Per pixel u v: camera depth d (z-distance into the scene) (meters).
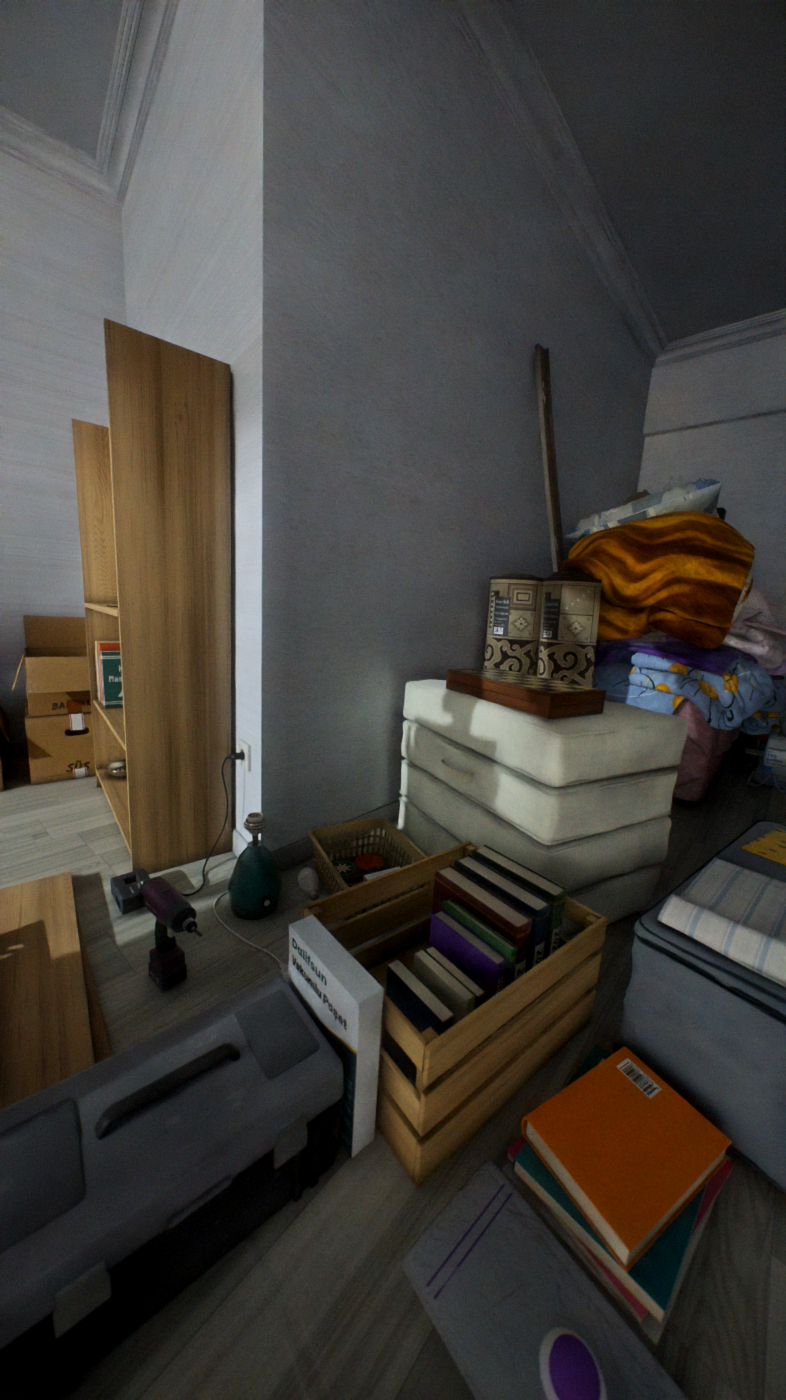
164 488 1.168
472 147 1.492
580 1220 0.590
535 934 0.860
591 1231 0.580
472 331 1.647
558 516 2.039
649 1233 0.568
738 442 2.905
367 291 1.282
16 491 2.042
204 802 1.401
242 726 1.374
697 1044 0.737
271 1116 0.574
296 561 1.258
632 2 1.344
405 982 0.739
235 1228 0.571
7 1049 0.779
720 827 1.887
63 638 2.184
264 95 0.997
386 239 1.300
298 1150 0.603
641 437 3.179
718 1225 0.630
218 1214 0.547
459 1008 0.729
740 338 2.780
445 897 0.944
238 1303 0.535
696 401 2.970
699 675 1.837
